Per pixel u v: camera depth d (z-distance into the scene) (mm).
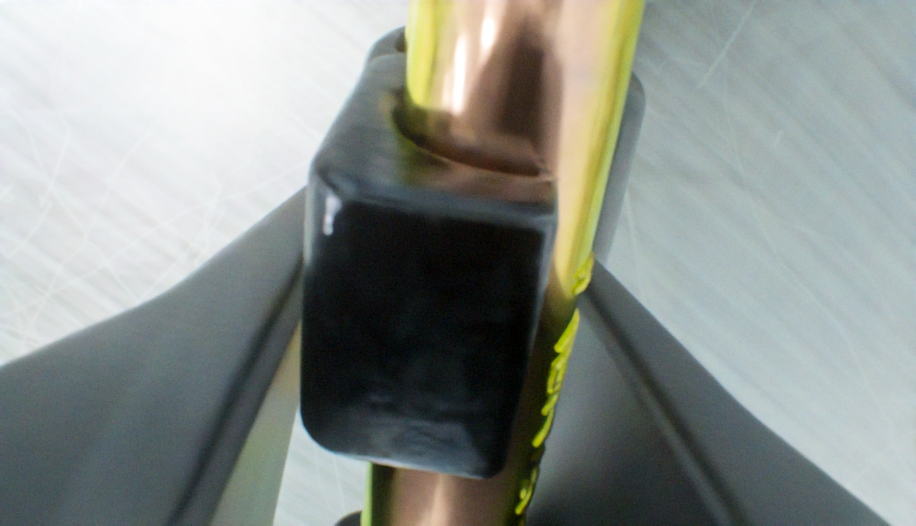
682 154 104
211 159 110
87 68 104
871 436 125
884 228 106
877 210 105
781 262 110
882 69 95
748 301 114
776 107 99
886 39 93
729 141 102
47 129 109
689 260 111
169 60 103
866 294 111
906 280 110
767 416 124
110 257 119
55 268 122
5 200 116
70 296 124
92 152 111
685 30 95
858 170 102
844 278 110
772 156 102
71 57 104
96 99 106
